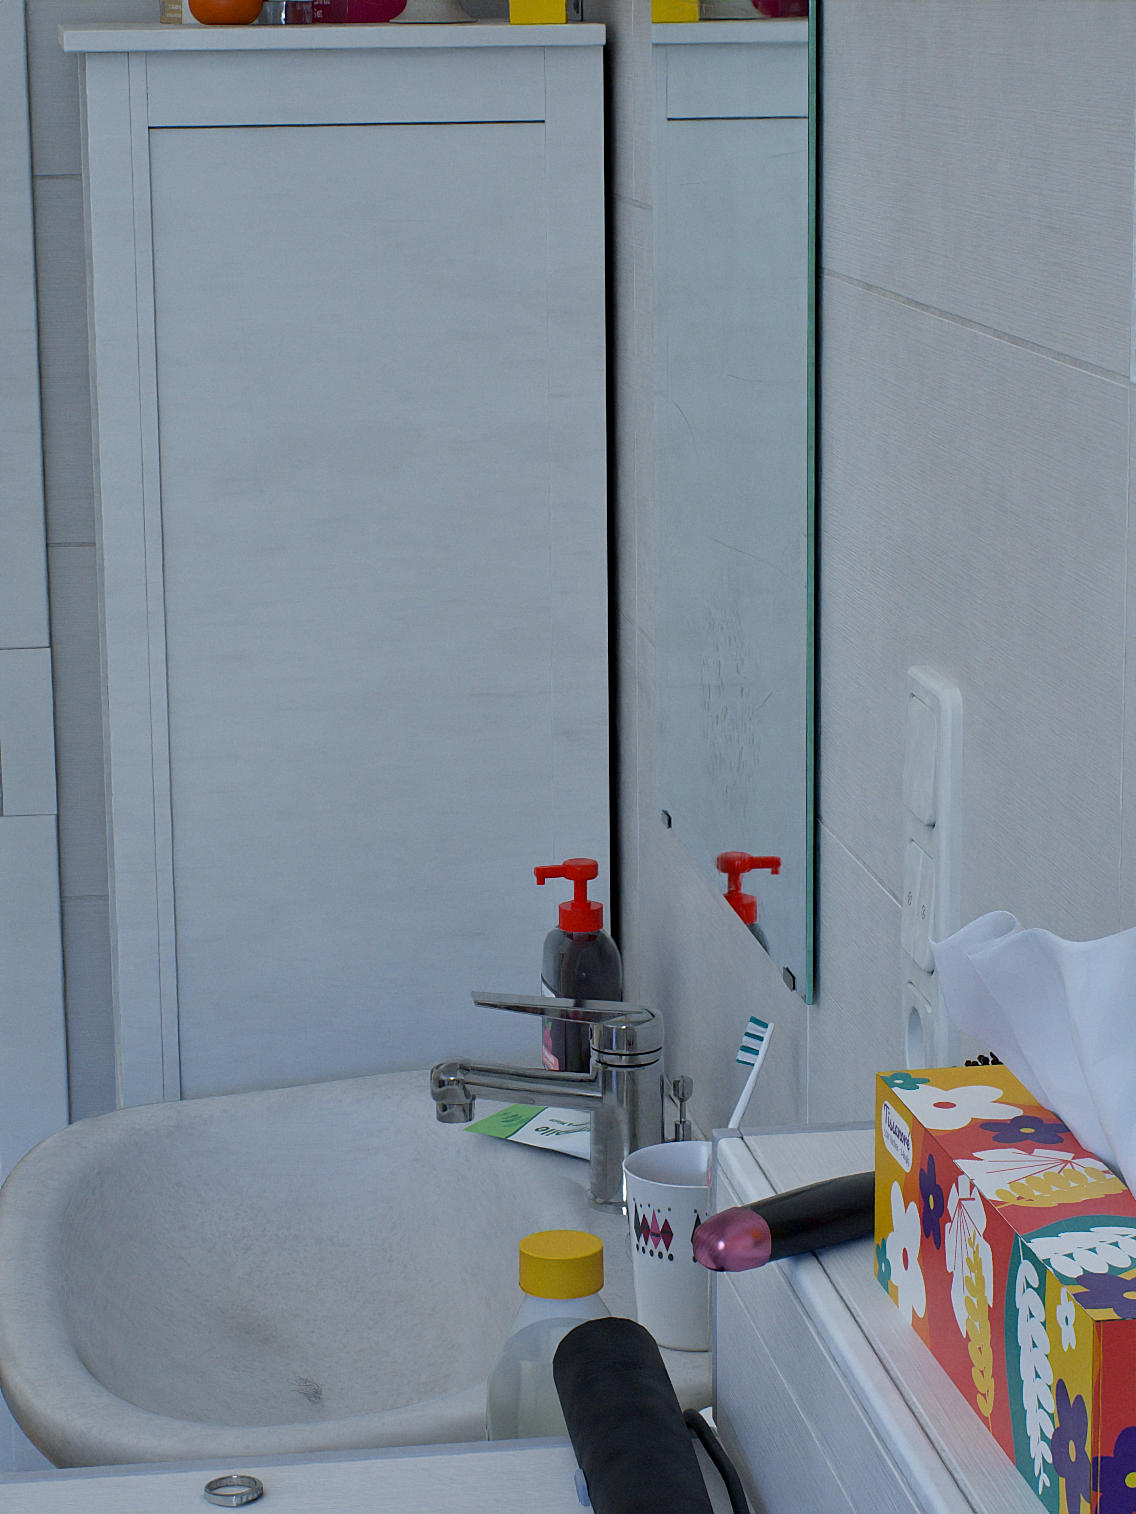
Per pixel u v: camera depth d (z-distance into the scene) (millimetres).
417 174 2647
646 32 2517
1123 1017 1052
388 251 2655
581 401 2692
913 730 1774
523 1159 2435
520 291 2674
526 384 2688
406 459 2687
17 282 3006
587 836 2759
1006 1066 1147
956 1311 1102
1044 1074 1100
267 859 2733
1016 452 1607
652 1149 2123
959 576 1716
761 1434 1280
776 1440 1253
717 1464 1296
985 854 1688
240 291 2646
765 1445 1273
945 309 1722
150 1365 2331
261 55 2610
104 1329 2317
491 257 2666
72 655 3089
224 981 2747
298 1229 2548
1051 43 1526
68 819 3117
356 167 2640
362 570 2699
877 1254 1195
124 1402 2061
